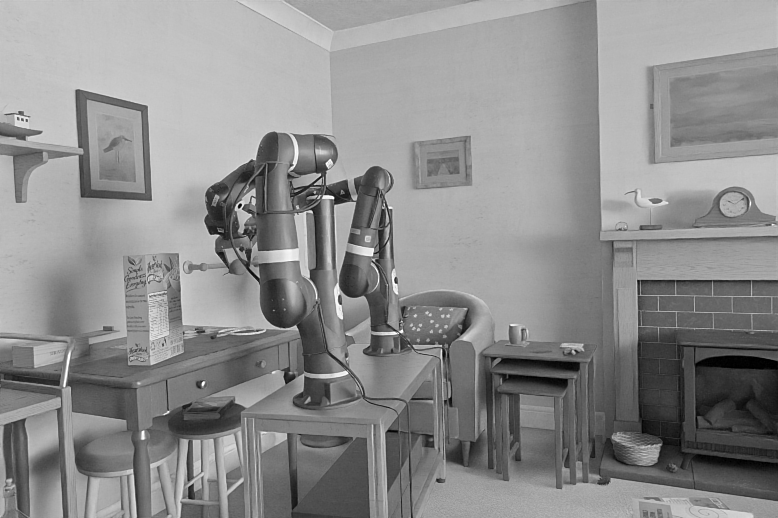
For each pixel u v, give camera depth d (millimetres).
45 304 1899
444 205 3315
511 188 3144
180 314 1795
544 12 3025
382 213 2332
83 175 2009
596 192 2957
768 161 2522
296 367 2155
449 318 2994
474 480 2497
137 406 1497
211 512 2283
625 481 2436
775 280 2510
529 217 3110
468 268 3271
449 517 2177
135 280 1626
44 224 1900
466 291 3283
